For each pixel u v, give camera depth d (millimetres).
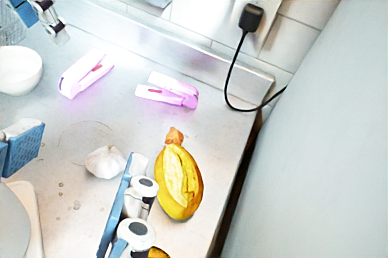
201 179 453
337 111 248
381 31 230
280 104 544
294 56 551
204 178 507
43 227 406
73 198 439
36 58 546
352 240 150
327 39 400
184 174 441
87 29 674
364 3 306
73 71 536
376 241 132
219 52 607
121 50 667
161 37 612
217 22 561
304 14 491
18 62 556
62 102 544
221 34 576
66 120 521
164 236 433
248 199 453
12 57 549
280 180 325
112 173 445
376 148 165
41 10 359
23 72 563
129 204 132
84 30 680
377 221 137
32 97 536
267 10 475
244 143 574
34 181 443
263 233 302
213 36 585
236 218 481
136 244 110
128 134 530
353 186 171
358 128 197
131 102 578
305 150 286
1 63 541
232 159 544
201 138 560
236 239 413
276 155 397
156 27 613
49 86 560
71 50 633
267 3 468
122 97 581
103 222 427
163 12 589
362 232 144
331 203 188
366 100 203
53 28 392
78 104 548
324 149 239
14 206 328
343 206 172
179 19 587
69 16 666
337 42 343
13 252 325
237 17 503
